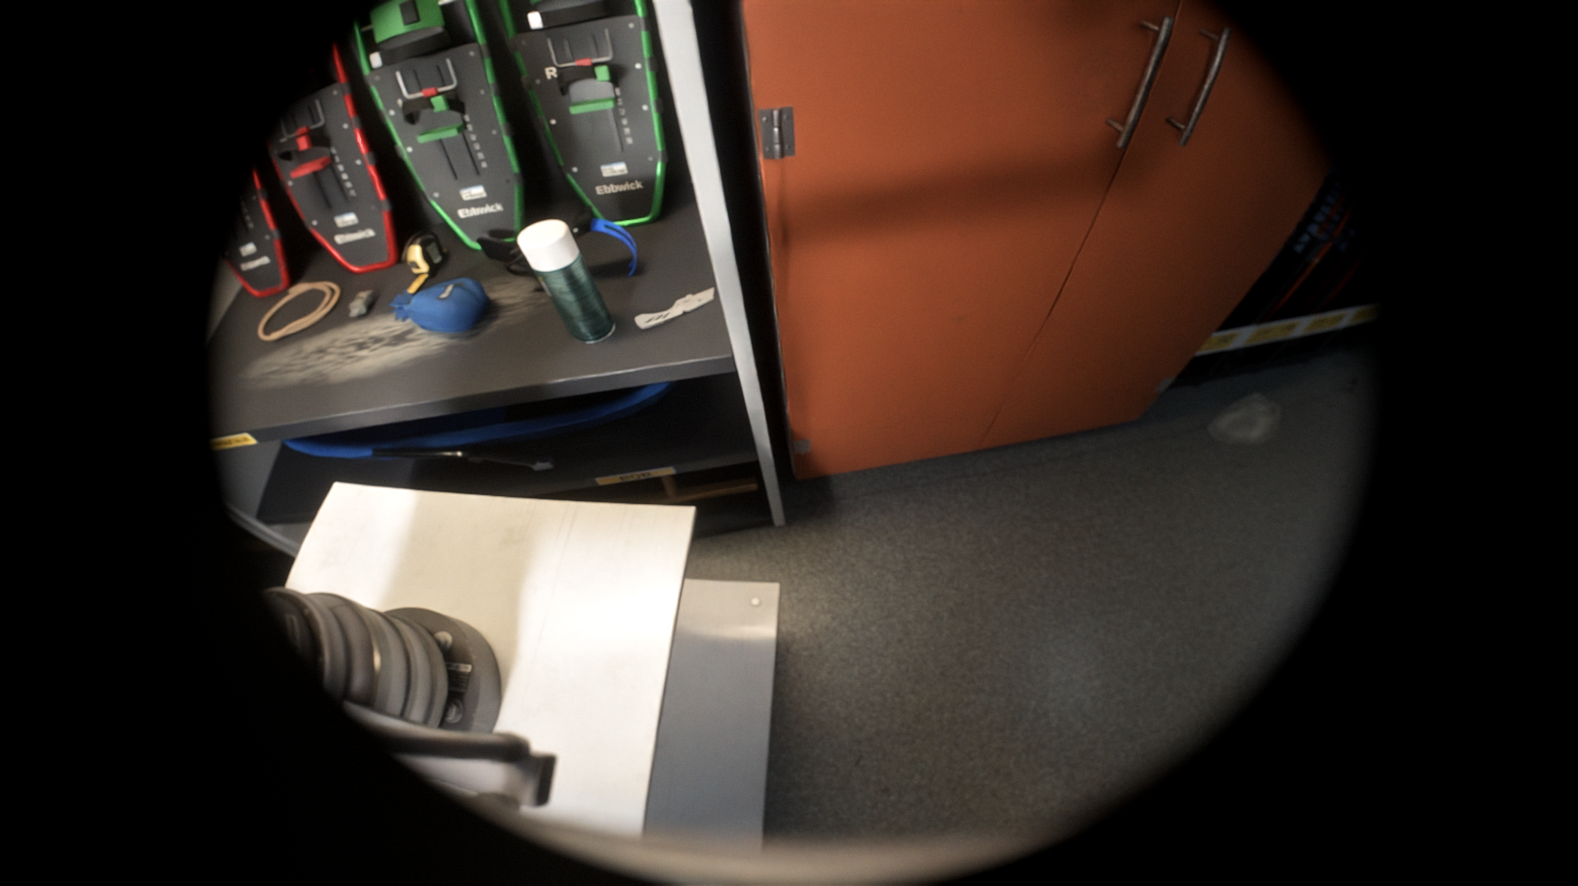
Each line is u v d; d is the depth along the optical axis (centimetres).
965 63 49.7
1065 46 49.2
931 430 116.1
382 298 81.5
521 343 72.0
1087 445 135.9
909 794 85.5
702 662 102.9
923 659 102.7
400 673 36.9
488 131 77.1
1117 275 81.9
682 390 102.5
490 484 89.3
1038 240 72.5
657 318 73.6
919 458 127.7
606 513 61.4
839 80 49.5
